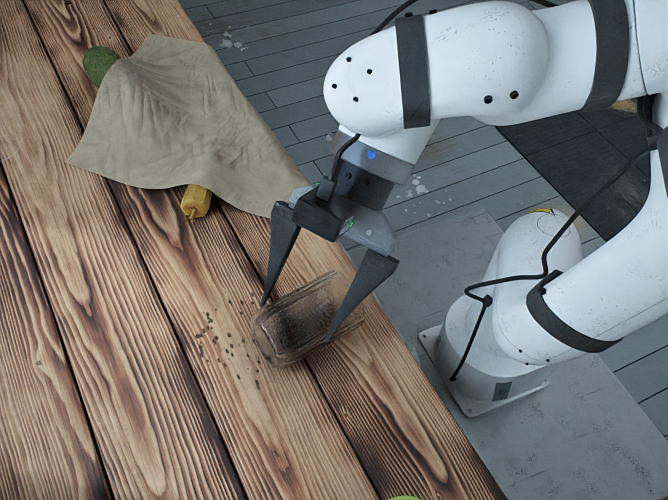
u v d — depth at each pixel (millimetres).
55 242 737
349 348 681
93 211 768
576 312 533
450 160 2100
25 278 706
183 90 904
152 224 762
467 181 2048
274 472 599
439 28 478
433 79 479
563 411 840
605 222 1976
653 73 463
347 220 529
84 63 874
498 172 2082
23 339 663
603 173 2102
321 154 2076
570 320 541
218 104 893
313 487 594
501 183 2053
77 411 621
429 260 971
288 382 654
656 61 456
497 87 469
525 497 771
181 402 634
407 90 481
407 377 666
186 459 601
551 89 490
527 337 581
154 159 819
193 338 676
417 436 629
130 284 711
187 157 819
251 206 788
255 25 2456
